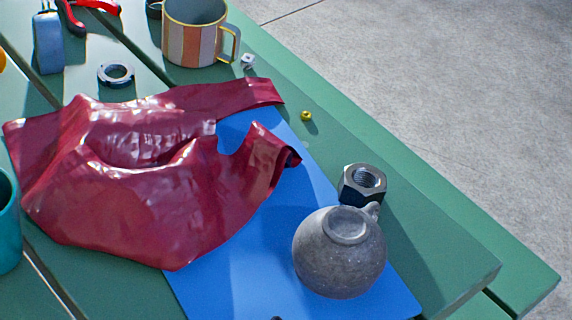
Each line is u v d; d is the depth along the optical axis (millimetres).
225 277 896
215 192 964
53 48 1062
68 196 890
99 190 891
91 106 996
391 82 2315
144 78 1108
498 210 2026
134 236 883
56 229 890
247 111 1082
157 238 883
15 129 1003
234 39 1099
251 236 940
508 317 1269
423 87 2318
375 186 981
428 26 2529
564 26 2649
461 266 953
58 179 900
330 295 887
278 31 2410
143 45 1156
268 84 1123
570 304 1847
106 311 850
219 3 1139
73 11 1192
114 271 886
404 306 899
